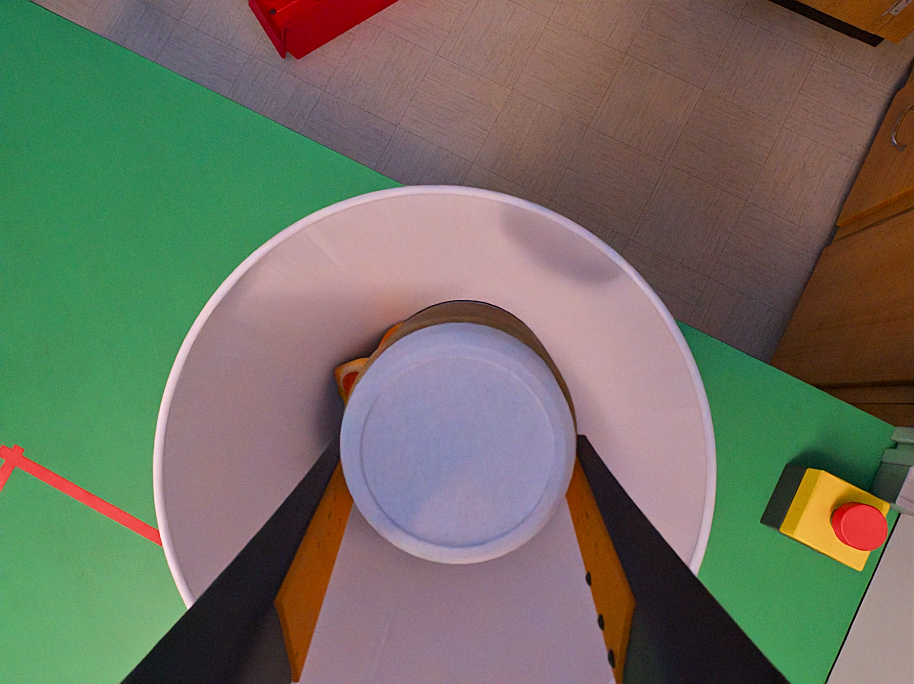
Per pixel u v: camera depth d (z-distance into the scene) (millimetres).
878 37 1282
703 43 1320
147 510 515
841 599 494
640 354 266
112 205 544
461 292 400
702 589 70
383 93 1326
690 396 229
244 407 294
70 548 514
